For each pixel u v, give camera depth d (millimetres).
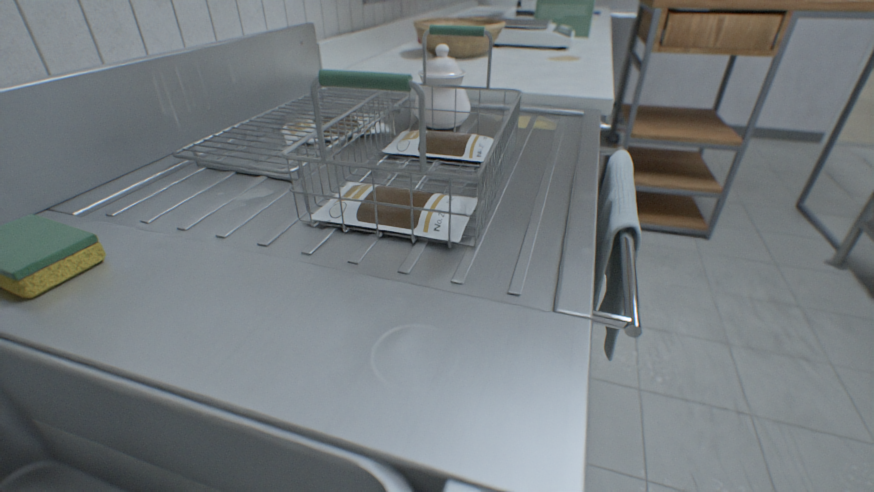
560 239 461
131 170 592
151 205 529
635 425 1243
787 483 1103
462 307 358
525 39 1283
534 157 654
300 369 304
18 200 475
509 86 910
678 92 3270
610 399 1317
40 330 338
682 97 3279
